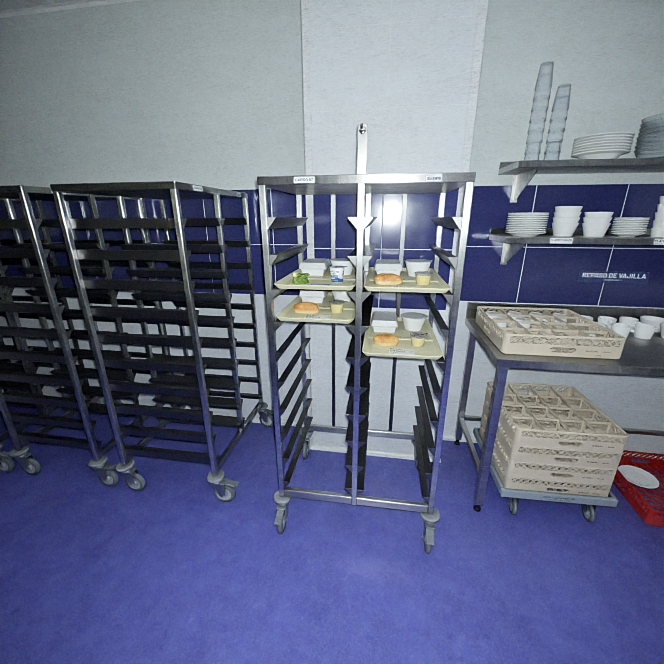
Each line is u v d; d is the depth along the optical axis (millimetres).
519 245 1724
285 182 1179
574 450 1605
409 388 2048
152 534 1662
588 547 1586
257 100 1886
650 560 1522
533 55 1631
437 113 1570
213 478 1775
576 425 1749
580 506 1812
